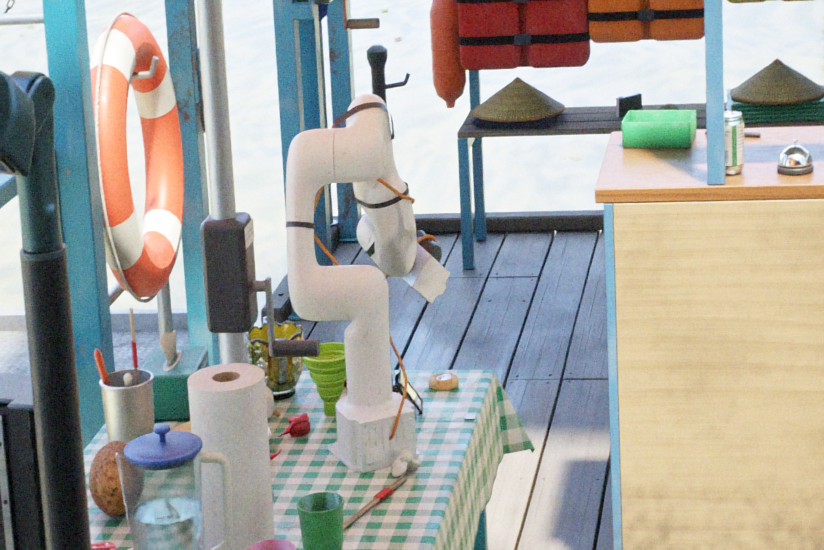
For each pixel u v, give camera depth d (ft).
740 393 15.916
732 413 15.962
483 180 25.734
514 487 18.676
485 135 24.446
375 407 11.995
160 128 18.095
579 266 24.643
